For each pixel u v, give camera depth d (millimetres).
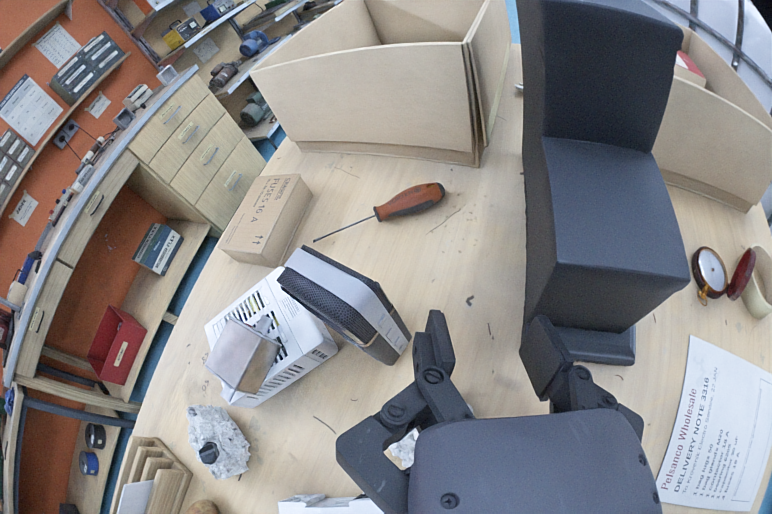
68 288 1319
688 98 100
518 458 73
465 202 286
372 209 325
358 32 423
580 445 72
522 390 196
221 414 261
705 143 116
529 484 64
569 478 62
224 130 1457
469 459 76
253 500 230
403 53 206
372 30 451
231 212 1668
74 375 1349
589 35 78
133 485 199
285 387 272
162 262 1528
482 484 68
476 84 208
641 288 108
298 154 426
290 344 248
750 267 79
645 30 53
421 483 74
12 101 684
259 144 2132
